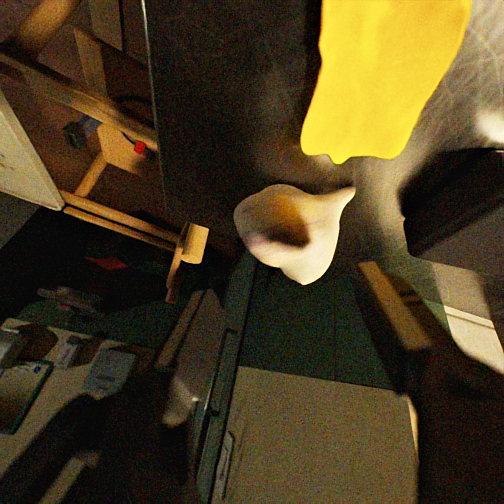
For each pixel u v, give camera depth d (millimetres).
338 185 124
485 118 84
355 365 246
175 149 124
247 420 506
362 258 185
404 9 62
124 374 1704
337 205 117
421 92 76
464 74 74
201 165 130
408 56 70
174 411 61
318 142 97
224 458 538
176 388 64
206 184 143
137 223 630
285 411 358
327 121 90
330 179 121
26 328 1751
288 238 102
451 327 232
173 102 101
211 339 85
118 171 1490
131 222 629
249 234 105
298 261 113
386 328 53
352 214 142
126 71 443
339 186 124
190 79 91
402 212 132
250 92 91
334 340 294
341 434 235
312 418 288
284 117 97
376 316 60
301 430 303
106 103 308
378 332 61
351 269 205
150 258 2223
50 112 1185
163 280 2242
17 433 1490
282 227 100
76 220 2193
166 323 2070
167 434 60
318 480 246
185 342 69
